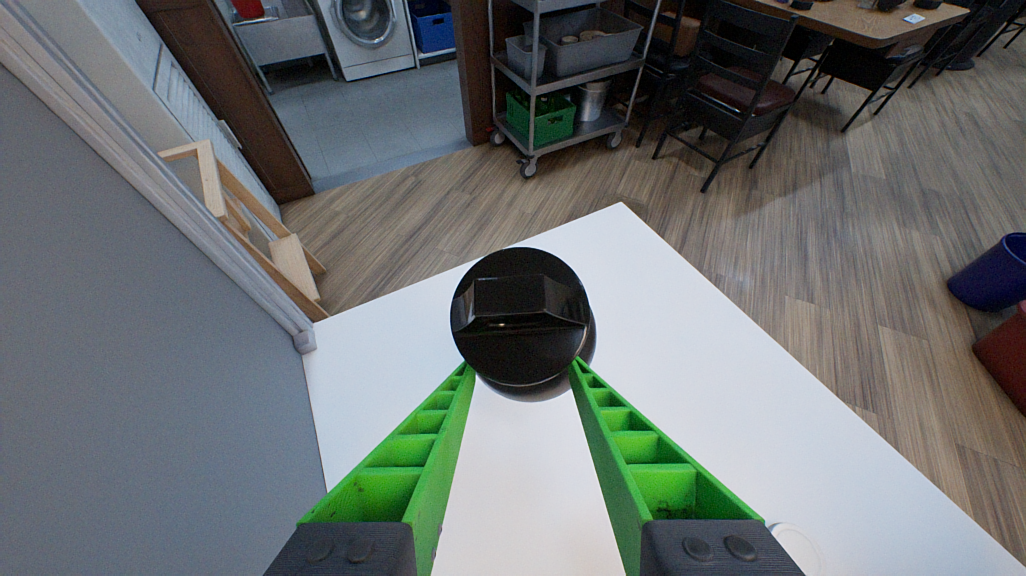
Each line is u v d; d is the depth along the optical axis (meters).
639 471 0.078
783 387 0.578
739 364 0.602
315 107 2.667
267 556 0.321
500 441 0.530
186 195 0.391
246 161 1.728
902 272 1.667
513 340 0.133
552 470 0.506
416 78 2.955
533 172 2.095
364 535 0.063
